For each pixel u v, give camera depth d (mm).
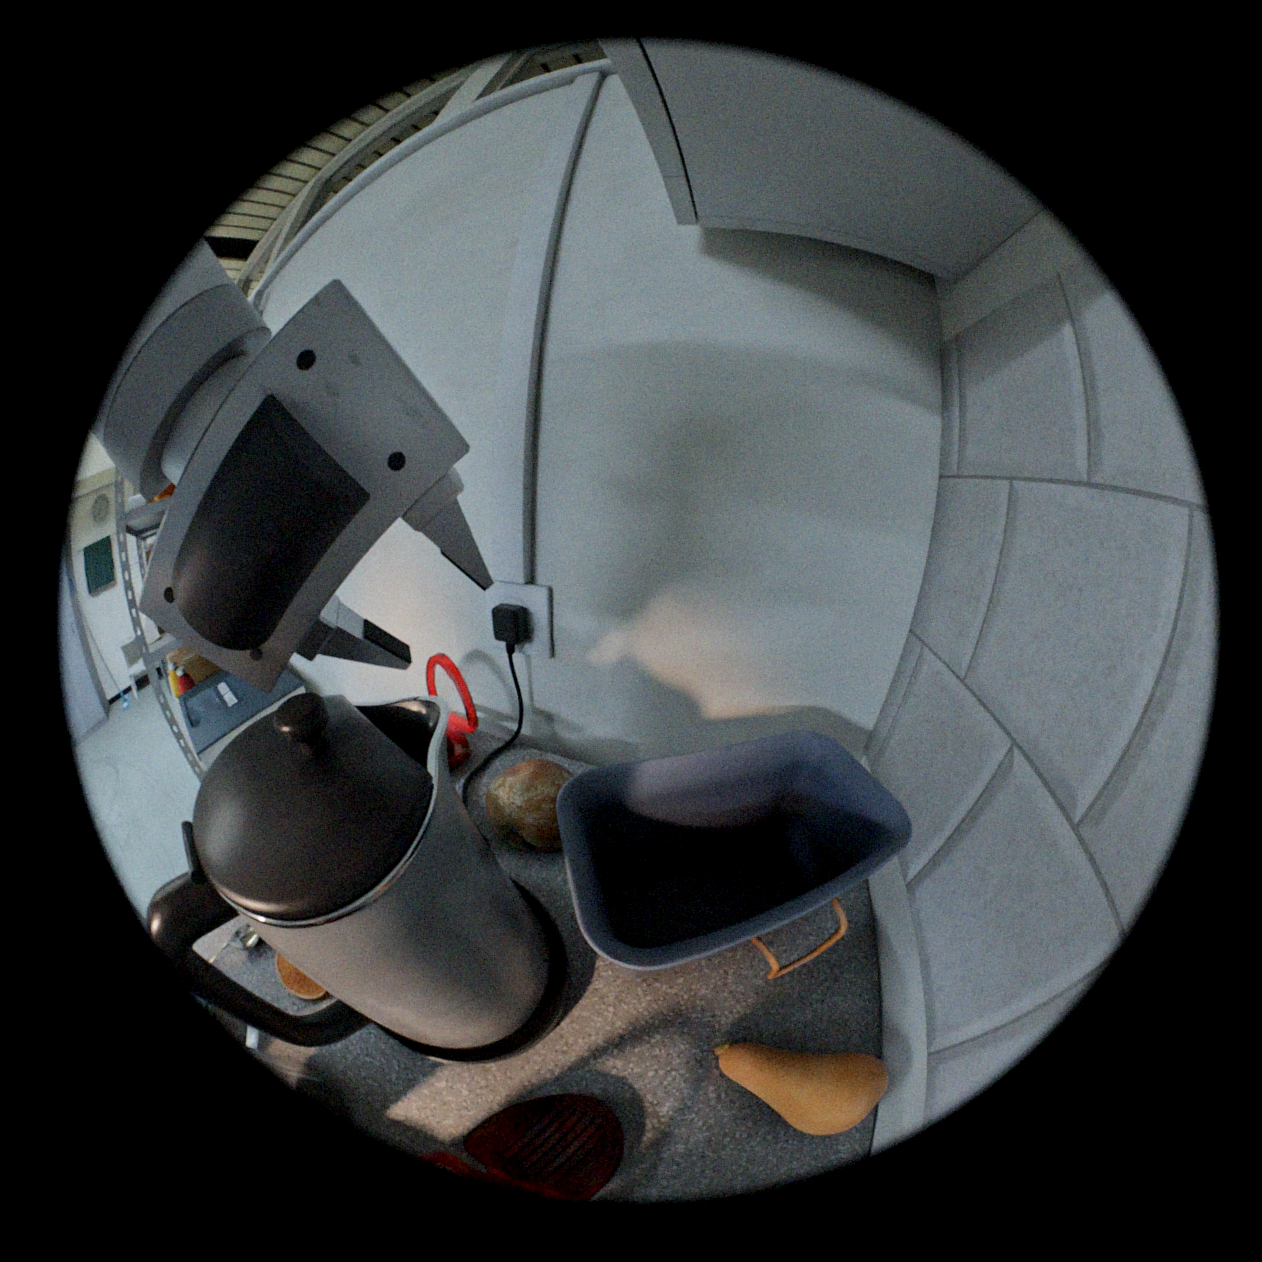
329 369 54
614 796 212
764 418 264
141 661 847
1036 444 101
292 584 73
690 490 303
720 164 91
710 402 271
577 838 170
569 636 385
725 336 244
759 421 266
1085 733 64
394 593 441
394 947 61
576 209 207
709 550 317
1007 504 141
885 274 169
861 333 207
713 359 255
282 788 68
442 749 129
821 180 81
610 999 155
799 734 257
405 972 61
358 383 63
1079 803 55
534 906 211
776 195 112
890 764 270
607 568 348
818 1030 111
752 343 240
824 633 314
